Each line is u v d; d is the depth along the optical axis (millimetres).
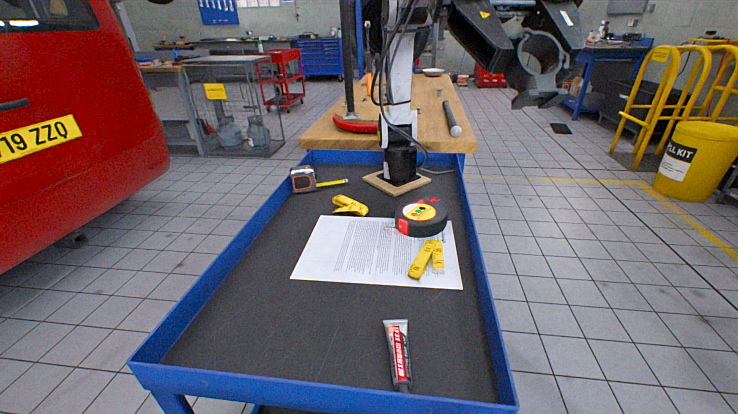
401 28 653
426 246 598
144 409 1196
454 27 308
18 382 1296
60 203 1607
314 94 6313
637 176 2841
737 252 1915
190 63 3194
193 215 2403
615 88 3814
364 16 2748
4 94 1377
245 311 497
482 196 2576
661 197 2508
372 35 3210
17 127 1428
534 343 1407
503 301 1619
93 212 1802
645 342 1401
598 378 1266
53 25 1565
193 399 1224
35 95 1486
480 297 513
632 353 1357
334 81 7632
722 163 2255
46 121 1526
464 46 296
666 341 1404
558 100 280
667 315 1525
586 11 5428
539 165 3095
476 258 566
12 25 1404
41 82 1510
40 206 1520
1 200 1374
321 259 601
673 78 2541
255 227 666
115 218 2386
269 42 7098
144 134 2101
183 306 466
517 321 1511
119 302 1661
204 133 3585
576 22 293
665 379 1257
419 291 526
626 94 3606
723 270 1784
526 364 1323
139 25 7838
